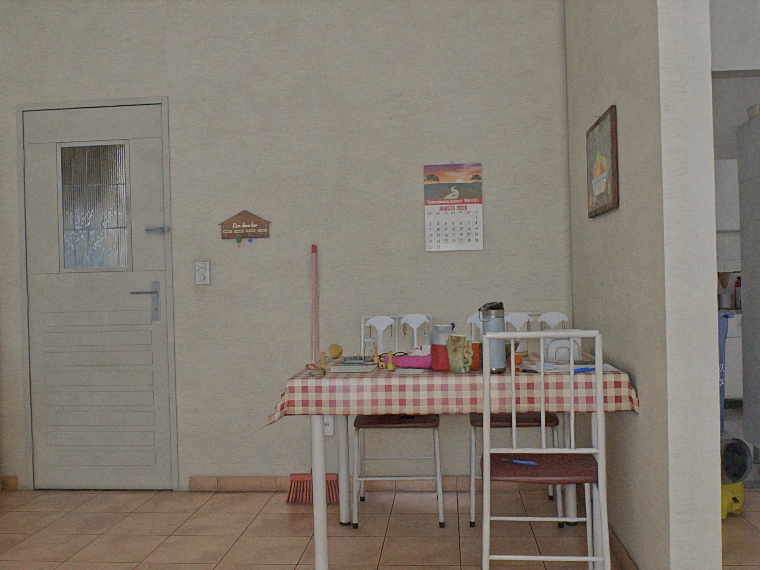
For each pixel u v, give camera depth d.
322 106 3.876
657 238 2.230
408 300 3.847
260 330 3.914
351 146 3.865
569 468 2.365
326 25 3.870
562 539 3.073
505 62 3.794
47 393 4.015
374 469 3.870
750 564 2.740
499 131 3.800
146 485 3.976
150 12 3.949
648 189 2.313
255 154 3.908
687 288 2.157
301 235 3.891
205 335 3.939
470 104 3.811
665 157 2.159
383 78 3.848
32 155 4.013
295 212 3.893
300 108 3.886
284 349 3.904
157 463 3.969
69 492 3.972
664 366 2.190
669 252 2.160
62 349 4.008
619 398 2.533
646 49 2.288
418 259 3.841
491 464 2.473
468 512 3.470
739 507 3.241
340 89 3.867
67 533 3.299
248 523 3.390
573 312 3.750
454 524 3.304
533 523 3.287
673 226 2.159
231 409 3.931
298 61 3.884
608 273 2.918
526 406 2.560
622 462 2.754
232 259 3.923
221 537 3.208
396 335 3.688
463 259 3.822
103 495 3.902
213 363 3.937
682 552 2.165
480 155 3.809
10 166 4.023
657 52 2.172
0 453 4.043
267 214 3.905
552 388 2.552
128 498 3.837
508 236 3.801
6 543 3.180
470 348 2.655
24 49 4.011
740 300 5.972
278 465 3.913
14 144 4.020
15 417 4.034
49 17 3.997
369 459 3.678
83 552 3.055
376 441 3.868
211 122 3.926
